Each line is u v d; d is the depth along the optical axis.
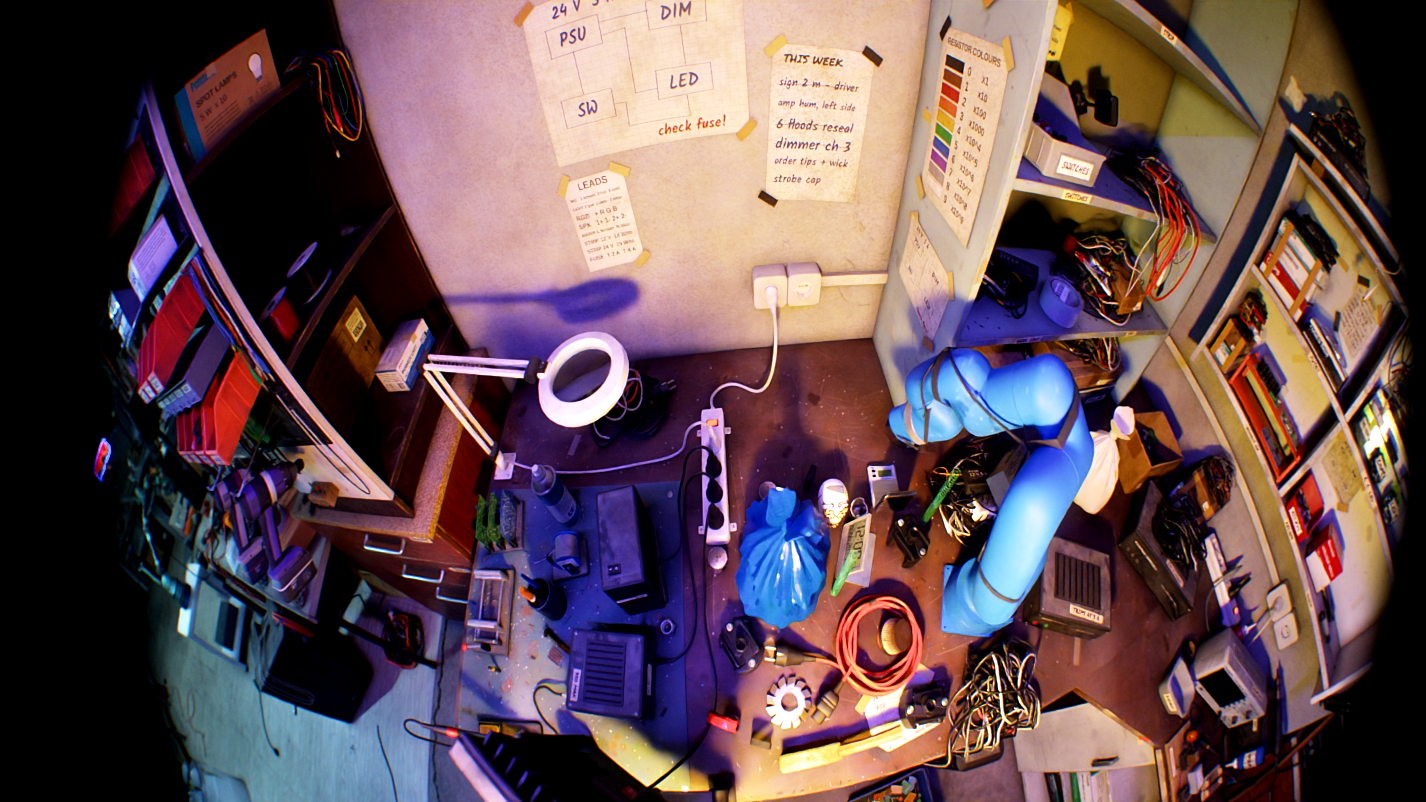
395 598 1.441
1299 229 0.254
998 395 0.481
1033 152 0.507
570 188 0.763
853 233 0.922
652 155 0.747
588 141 0.701
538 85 0.600
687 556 0.818
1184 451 0.837
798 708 0.632
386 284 0.790
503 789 0.209
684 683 0.669
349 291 0.764
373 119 0.517
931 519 0.846
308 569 0.421
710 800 0.490
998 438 0.895
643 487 0.907
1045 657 0.634
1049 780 0.934
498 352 1.046
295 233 0.579
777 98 0.693
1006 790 1.022
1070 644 0.636
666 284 0.973
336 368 0.668
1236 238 0.546
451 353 0.943
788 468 0.933
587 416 0.628
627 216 0.832
